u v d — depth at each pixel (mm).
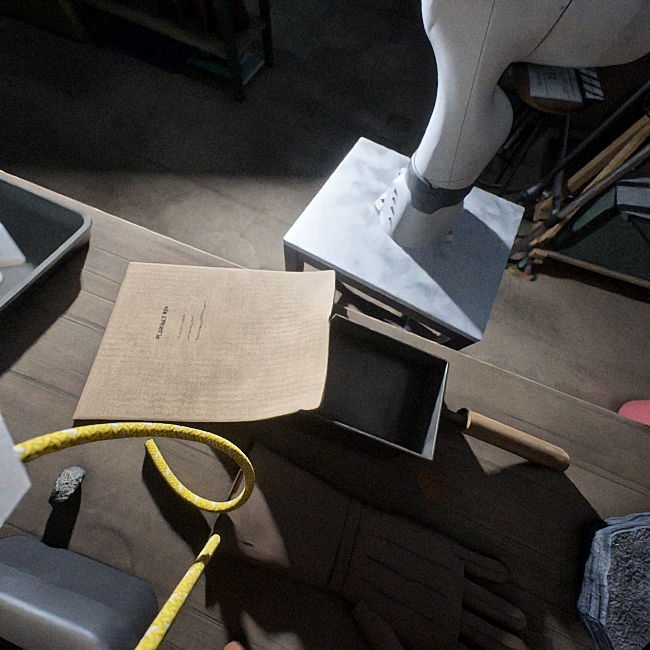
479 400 343
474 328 499
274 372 312
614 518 304
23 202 393
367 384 328
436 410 291
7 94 1591
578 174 1236
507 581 278
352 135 1722
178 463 292
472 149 371
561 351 1263
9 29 1804
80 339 333
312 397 259
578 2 250
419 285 525
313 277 381
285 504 275
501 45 281
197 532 272
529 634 266
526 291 1375
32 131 1507
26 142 1475
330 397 314
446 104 347
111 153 1501
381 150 663
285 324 346
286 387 291
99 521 270
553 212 1167
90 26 1728
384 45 2129
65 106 1599
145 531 270
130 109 1641
